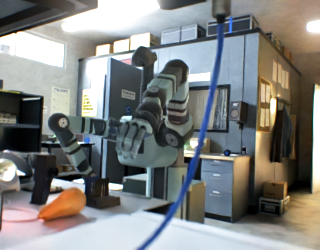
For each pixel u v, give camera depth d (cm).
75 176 584.0
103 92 549.6
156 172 145.6
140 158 127.3
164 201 91.7
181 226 56.0
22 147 486.1
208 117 36.7
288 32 525.2
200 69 436.9
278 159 441.4
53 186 99.7
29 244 42.8
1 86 408.5
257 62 389.0
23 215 70.8
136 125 59.5
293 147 526.9
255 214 383.5
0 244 52.6
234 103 383.1
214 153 404.4
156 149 124.3
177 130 113.4
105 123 142.5
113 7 450.0
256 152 389.4
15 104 487.1
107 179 85.7
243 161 366.2
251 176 386.7
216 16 37.4
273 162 464.7
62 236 46.6
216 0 36.7
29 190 96.2
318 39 555.2
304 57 648.8
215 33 427.3
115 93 423.1
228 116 407.6
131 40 520.0
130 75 455.3
